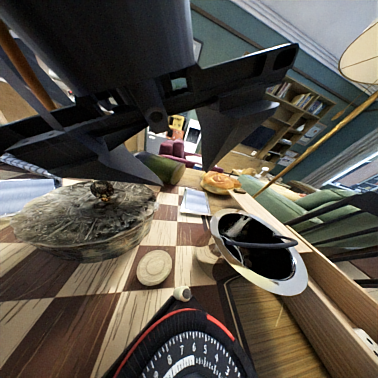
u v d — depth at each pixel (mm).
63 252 67
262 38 1542
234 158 2600
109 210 88
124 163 73
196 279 103
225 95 56
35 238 59
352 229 627
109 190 85
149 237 129
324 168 2551
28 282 76
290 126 2243
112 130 60
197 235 150
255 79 58
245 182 1087
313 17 1312
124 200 103
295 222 479
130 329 70
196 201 212
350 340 70
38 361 55
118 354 61
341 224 562
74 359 57
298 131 2320
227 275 86
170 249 123
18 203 116
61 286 78
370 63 392
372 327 93
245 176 1125
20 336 59
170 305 74
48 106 55
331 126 2510
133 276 93
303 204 714
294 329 90
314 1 1186
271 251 105
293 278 69
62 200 85
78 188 101
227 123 59
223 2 1328
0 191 123
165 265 101
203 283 102
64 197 88
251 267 116
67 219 73
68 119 53
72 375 54
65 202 84
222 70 53
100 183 80
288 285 64
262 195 864
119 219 83
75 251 68
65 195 90
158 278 91
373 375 62
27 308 67
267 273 92
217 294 97
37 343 58
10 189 129
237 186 309
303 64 1755
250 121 56
